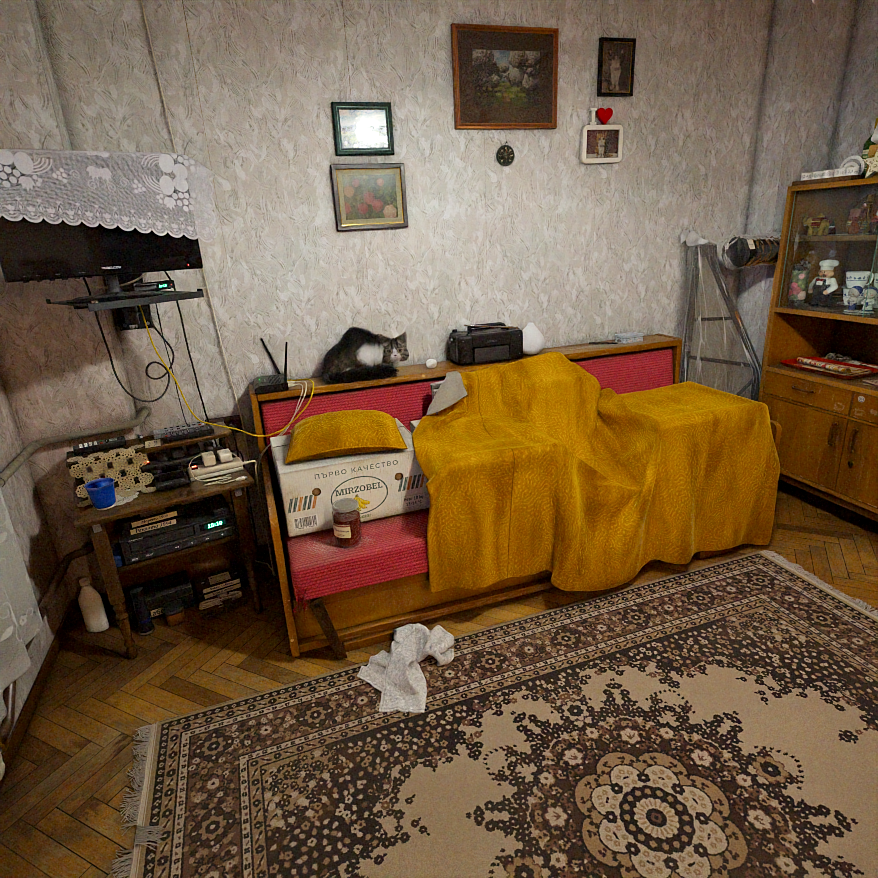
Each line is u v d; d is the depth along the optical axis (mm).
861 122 2609
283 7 2029
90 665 1990
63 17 1854
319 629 1965
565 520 1993
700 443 2169
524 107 2378
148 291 1788
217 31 1989
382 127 2230
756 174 2813
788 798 1405
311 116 2154
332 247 2314
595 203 2617
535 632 2011
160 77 1977
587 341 2818
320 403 2315
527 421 2208
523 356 2596
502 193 2468
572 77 2417
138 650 2049
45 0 1829
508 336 2495
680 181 2721
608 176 2599
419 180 2344
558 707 1697
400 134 2270
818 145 2715
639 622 2033
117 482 2064
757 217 2843
